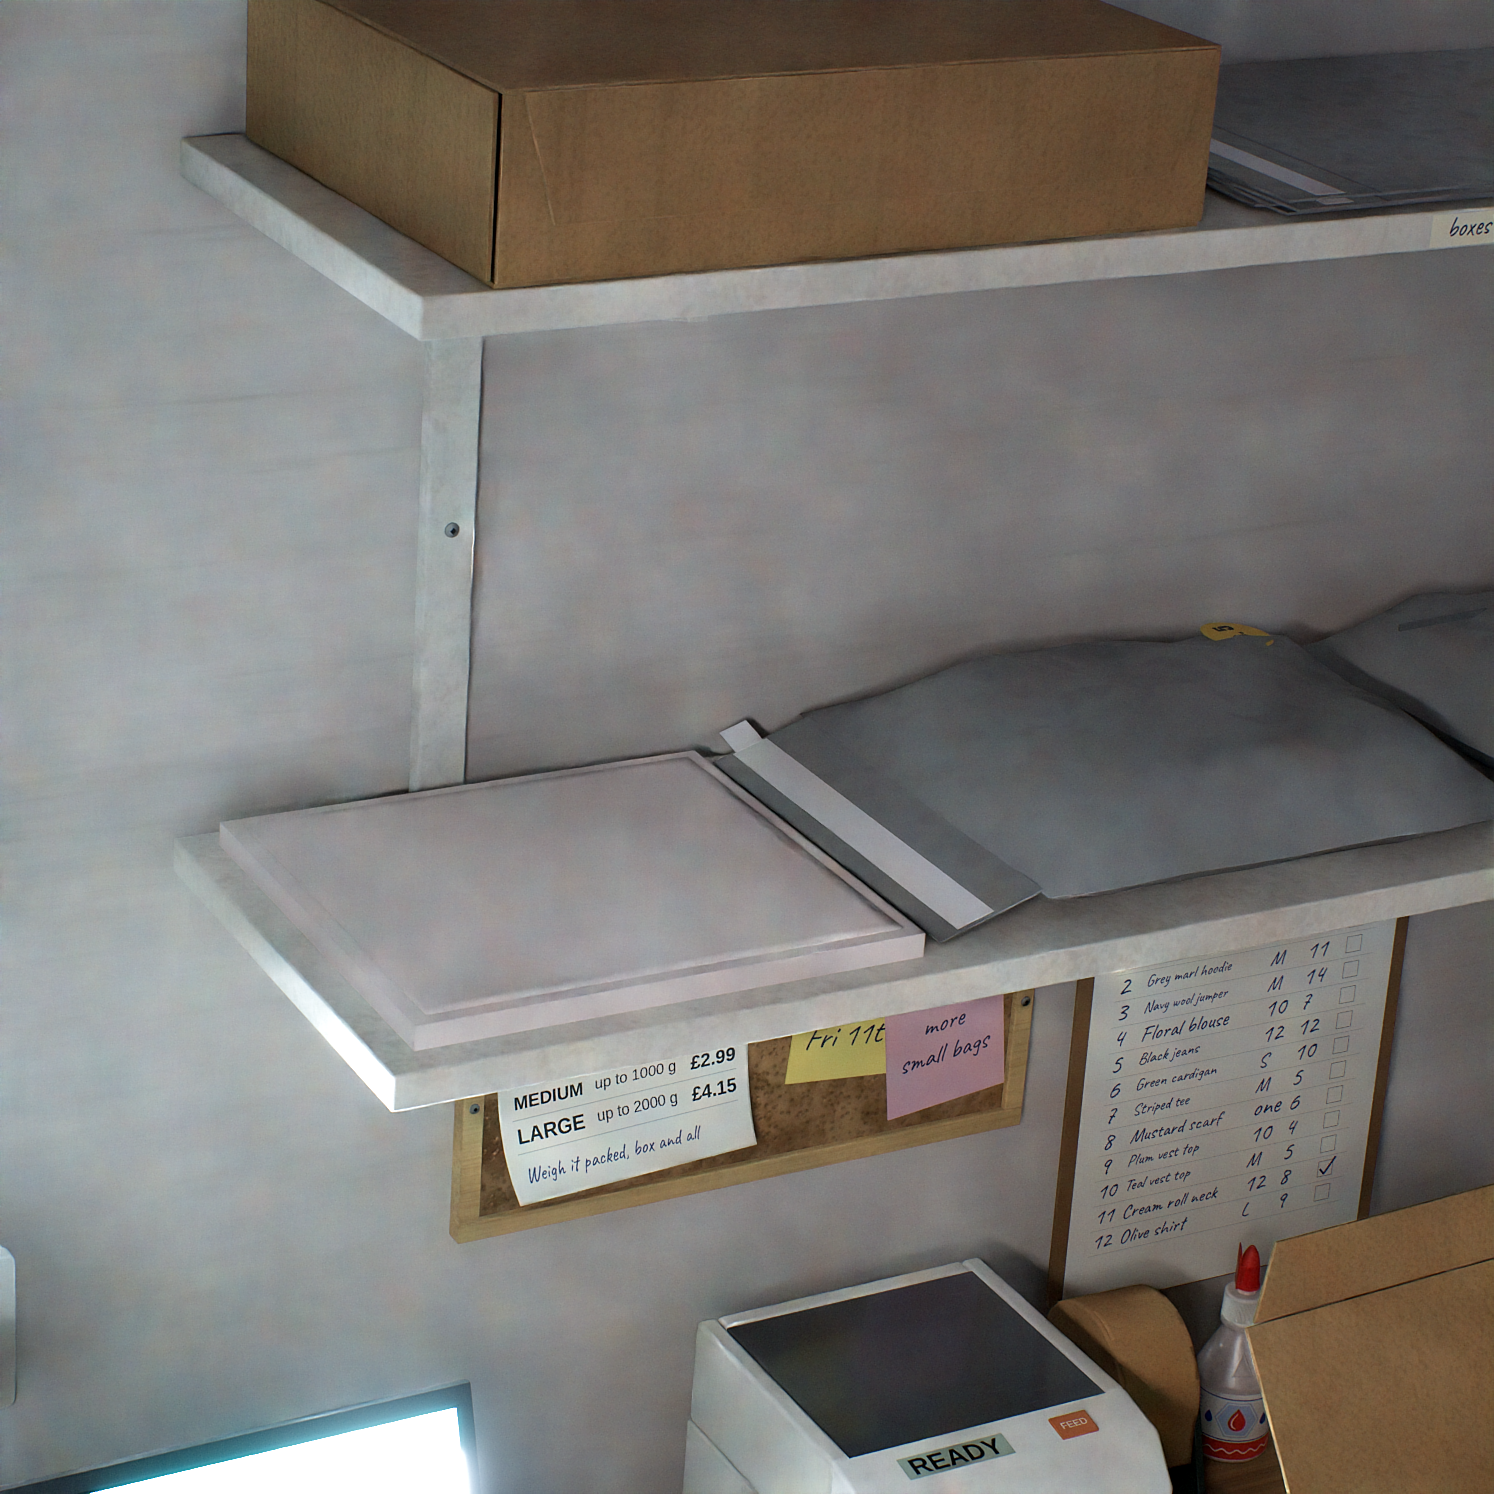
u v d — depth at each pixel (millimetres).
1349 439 2061
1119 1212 2177
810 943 1692
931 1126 2087
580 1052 1620
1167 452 2002
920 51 1540
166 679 1763
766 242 1514
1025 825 1773
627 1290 2040
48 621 1722
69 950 1793
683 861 1765
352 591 1793
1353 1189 2261
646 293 1493
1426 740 1869
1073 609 2012
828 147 1506
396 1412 1737
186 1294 1901
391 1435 1736
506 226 1452
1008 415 1942
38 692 1733
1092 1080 2130
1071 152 1566
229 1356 1928
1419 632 2009
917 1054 2065
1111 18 1627
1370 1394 1906
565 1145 1960
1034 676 1885
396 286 1464
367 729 1826
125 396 1698
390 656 1817
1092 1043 2120
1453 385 2083
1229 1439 2130
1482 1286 1954
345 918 1685
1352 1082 2228
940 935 1724
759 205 1500
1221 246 1623
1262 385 2017
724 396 1854
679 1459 2105
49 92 1627
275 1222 1910
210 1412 1936
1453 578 2138
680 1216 2039
